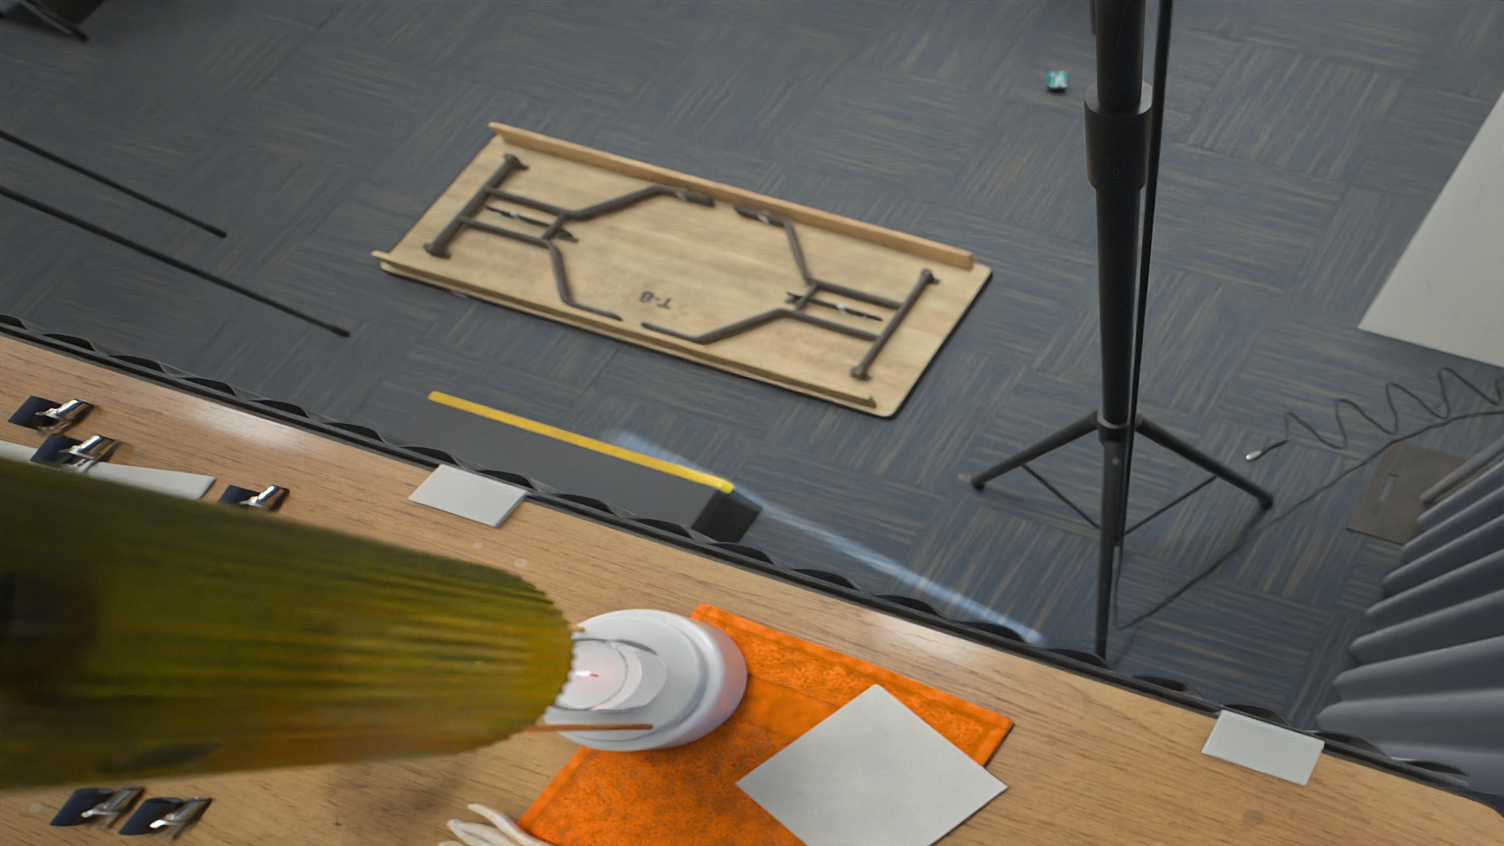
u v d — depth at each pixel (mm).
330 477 284
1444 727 777
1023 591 1349
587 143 1583
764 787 252
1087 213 1532
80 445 280
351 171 1573
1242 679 1309
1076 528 1376
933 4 1660
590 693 228
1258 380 1442
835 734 256
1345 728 1116
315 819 255
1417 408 1425
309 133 1596
